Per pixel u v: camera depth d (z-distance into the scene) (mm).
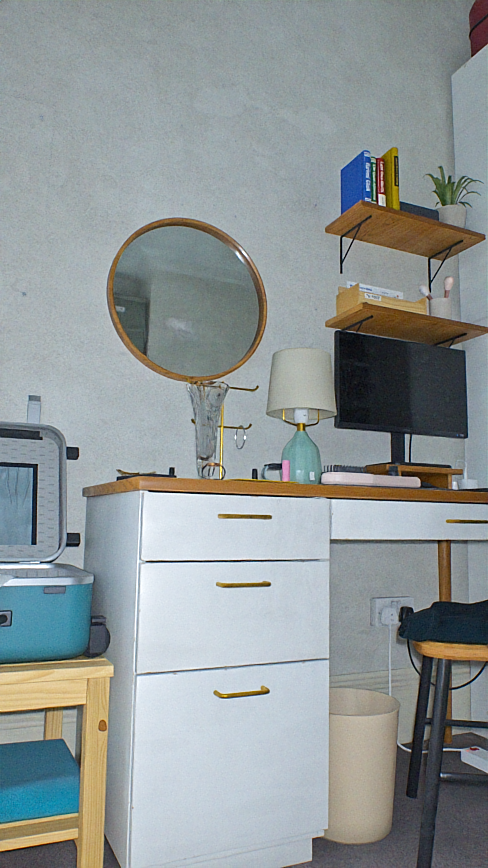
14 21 1705
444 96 2368
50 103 1721
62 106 1734
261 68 2030
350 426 1827
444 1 2436
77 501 1627
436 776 1169
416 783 1508
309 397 1673
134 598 1135
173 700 1115
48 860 1218
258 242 1946
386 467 1735
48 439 1569
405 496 1365
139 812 1067
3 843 1031
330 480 1349
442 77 2376
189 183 1871
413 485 1449
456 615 1357
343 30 2197
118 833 1123
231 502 1206
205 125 1917
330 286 2040
